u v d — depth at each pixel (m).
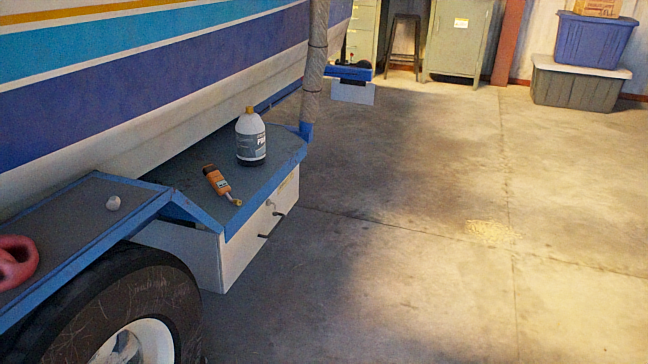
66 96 0.802
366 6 4.290
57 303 0.709
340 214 2.217
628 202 2.454
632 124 3.663
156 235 1.319
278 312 1.608
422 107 3.783
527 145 3.134
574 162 2.909
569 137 3.316
